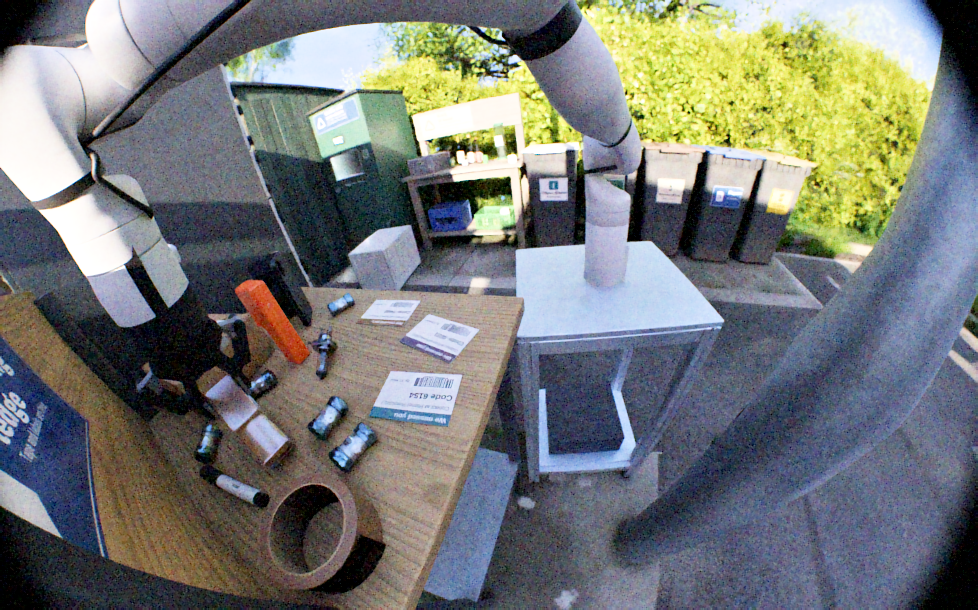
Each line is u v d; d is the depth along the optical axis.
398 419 0.298
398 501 0.221
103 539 0.057
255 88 1.703
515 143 3.188
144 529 0.095
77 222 0.078
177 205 0.408
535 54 0.211
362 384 0.354
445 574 0.514
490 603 0.612
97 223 0.090
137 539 0.081
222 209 0.512
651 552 0.515
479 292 2.190
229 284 0.554
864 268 0.124
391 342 0.419
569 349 0.507
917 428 0.467
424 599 0.662
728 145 2.233
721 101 2.023
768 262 1.822
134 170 0.307
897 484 0.392
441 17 0.119
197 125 0.406
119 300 0.117
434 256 2.939
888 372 0.098
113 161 0.264
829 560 0.381
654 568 0.620
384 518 0.208
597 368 1.386
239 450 0.275
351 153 2.700
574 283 0.610
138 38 0.052
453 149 3.571
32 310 0.134
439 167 2.563
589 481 0.932
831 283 1.452
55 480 0.052
